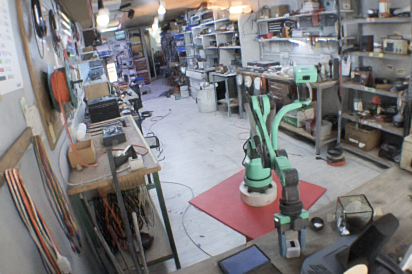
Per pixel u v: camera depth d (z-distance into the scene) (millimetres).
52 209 849
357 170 2577
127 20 7079
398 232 578
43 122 1104
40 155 817
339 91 2758
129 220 1475
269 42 4415
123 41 9295
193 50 6950
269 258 579
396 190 742
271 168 669
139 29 9842
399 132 2180
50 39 1566
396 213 646
